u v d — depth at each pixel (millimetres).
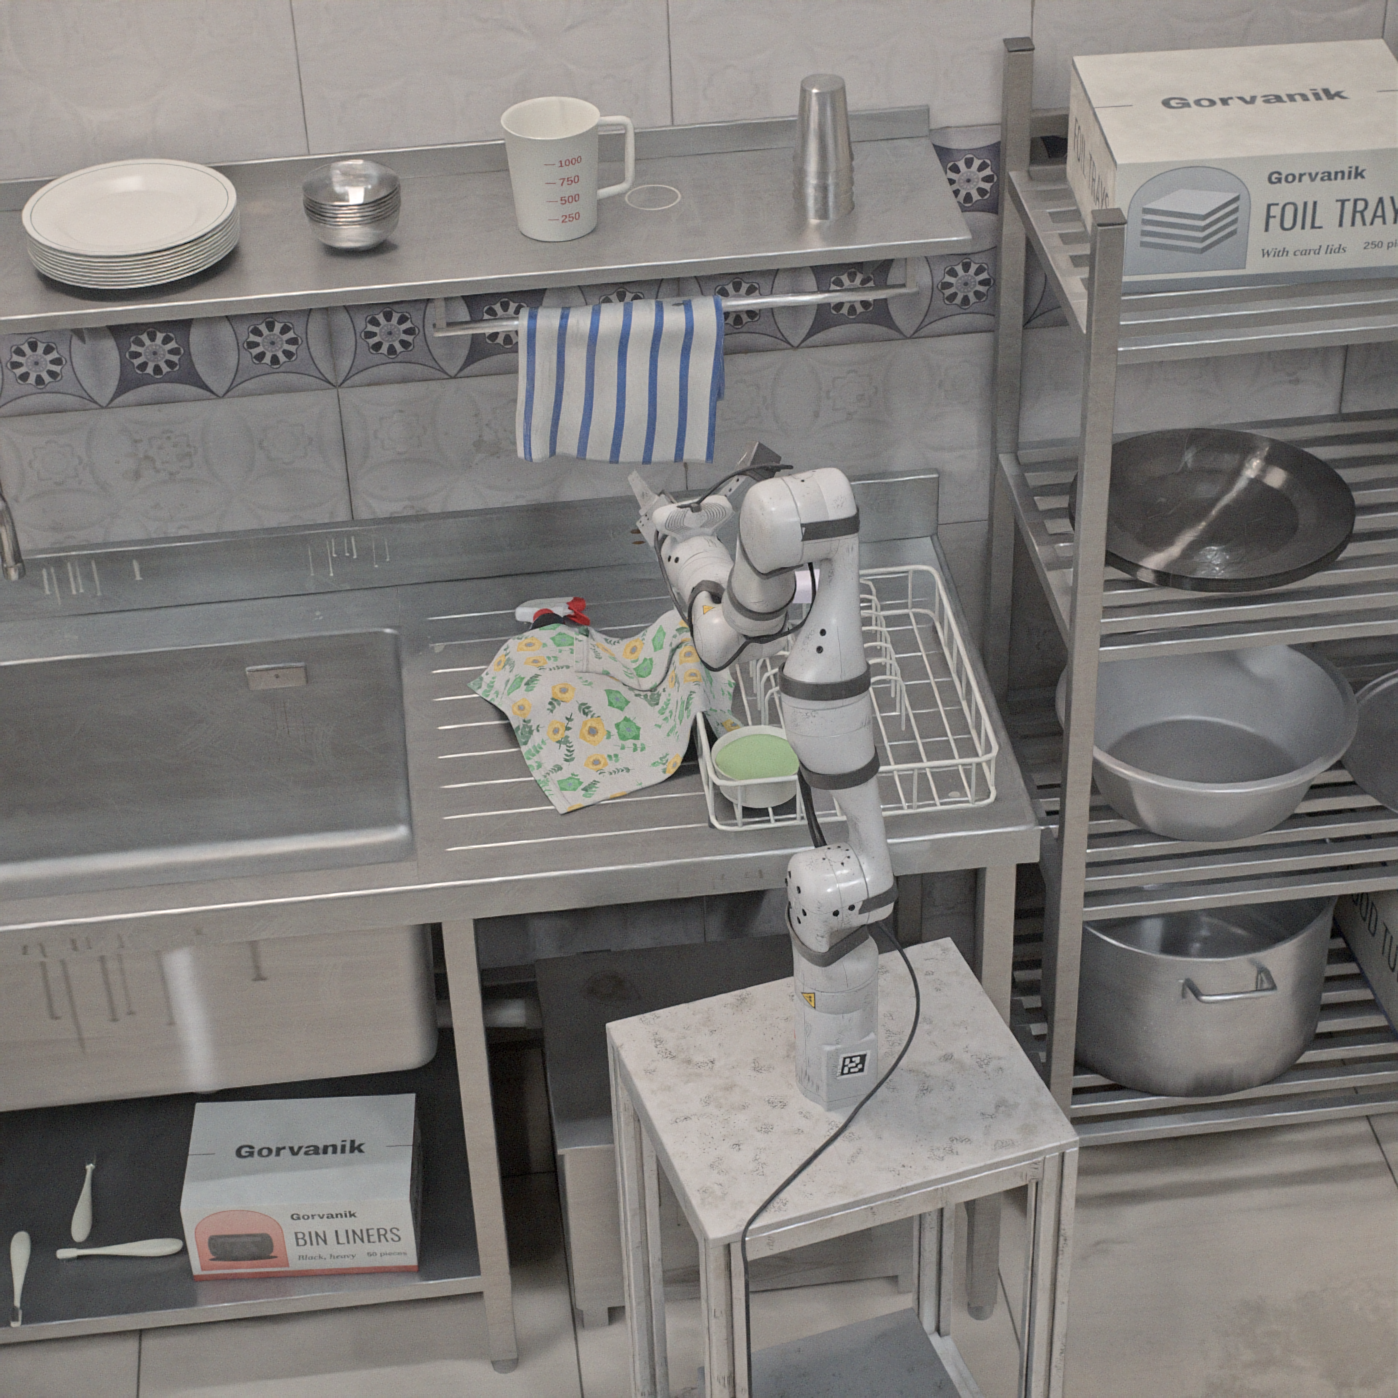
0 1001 3549
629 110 3633
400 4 3516
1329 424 3975
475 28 3546
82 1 3467
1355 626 3590
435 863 3489
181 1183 4041
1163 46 3668
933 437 3970
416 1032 3661
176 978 3560
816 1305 4088
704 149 3658
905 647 3819
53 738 3933
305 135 3602
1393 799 3971
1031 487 4037
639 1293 3613
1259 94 3451
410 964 3594
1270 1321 4038
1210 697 4121
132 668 3881
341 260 3462
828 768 3042
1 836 4018
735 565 3088
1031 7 3616
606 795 3578
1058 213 3601
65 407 3785
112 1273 3909
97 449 3827
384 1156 3877
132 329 3730
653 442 3572
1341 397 4010
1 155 3569
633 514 3951
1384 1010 4232
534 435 3555
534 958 4436
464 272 3428
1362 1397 3924
